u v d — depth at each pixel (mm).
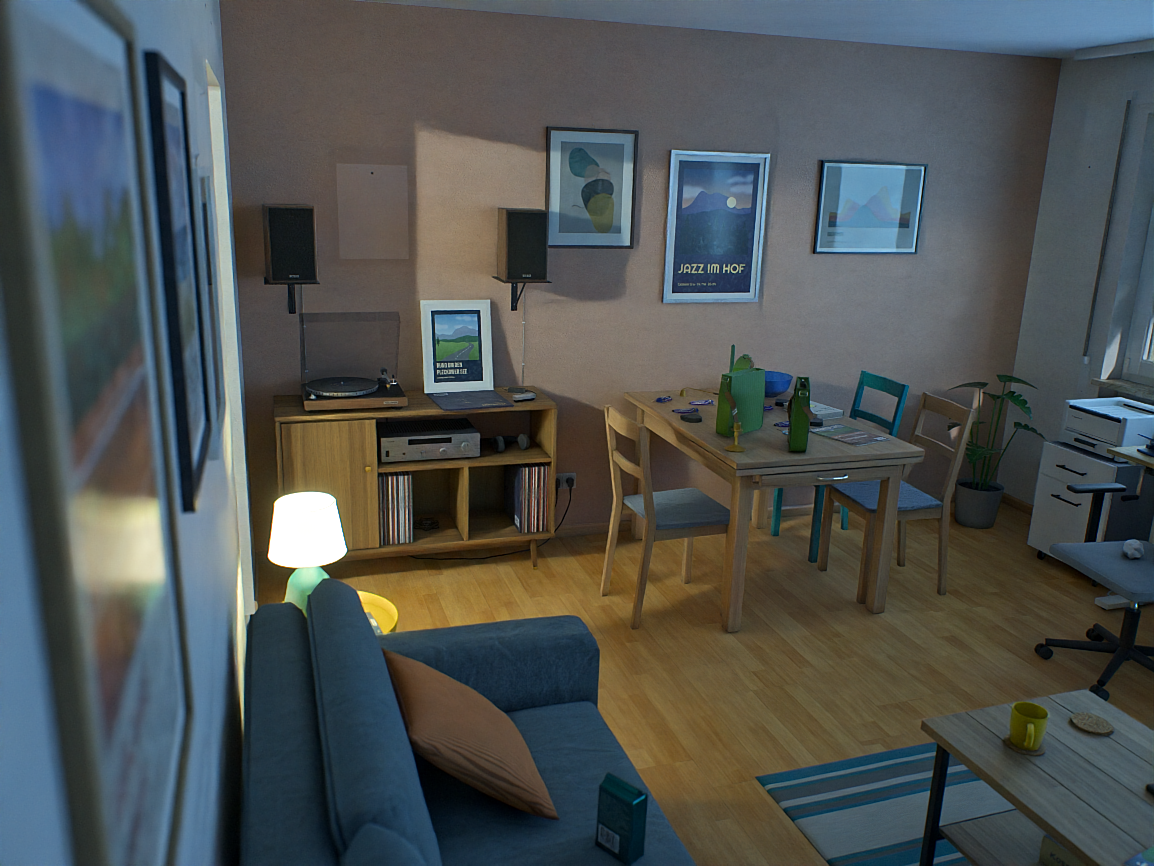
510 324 4488
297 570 2709
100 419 640
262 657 2001
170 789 894
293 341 4208
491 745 2004
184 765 950
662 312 4708
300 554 2606
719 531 3918
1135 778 2238
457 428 4273
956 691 3492
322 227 4119
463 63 4118
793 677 3555
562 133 4315
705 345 4828
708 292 4745
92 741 513
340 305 4228
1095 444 4379
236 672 2299
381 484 4113
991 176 5080
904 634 3921
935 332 5234
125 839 644
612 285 4592
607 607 4083
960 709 3373
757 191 4682
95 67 699
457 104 4155
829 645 3809
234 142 3927
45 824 479
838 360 5091
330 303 4213
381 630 2719
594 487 4848
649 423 4601
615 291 4604
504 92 4202
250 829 1493
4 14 416
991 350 5382
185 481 1219
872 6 3704
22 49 482
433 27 4043
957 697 3451
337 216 4126
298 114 3973
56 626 489
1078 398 5040
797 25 4213
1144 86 4555
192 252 1520
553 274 4488
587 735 2384
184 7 1804
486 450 4367
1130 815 2104
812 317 4974
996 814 2541
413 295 4315
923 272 5108
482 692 2484
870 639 3869
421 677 2121
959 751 2328
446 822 2036
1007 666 3685
